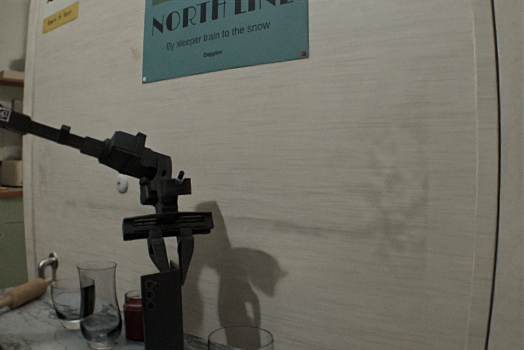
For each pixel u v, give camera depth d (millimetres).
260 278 816
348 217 714
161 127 955
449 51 612
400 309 665
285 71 774
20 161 2905
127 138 746
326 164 734
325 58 729
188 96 907
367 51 686
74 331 816
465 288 607
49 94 1241
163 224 768
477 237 586
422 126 641
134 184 1012
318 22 733
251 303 829
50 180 1242
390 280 674
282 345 792
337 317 728
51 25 1238
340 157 719
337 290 727
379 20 672
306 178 756
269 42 789
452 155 617
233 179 845
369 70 686
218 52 857
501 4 554
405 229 660
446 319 623
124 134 747
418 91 642
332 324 733
